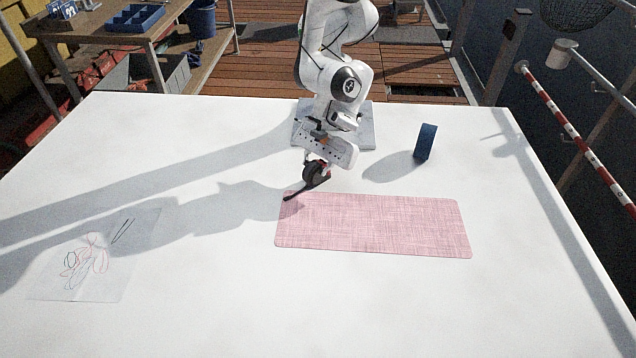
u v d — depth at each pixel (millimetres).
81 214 971
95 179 1071
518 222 954
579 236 920
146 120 1299
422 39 3737
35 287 811
